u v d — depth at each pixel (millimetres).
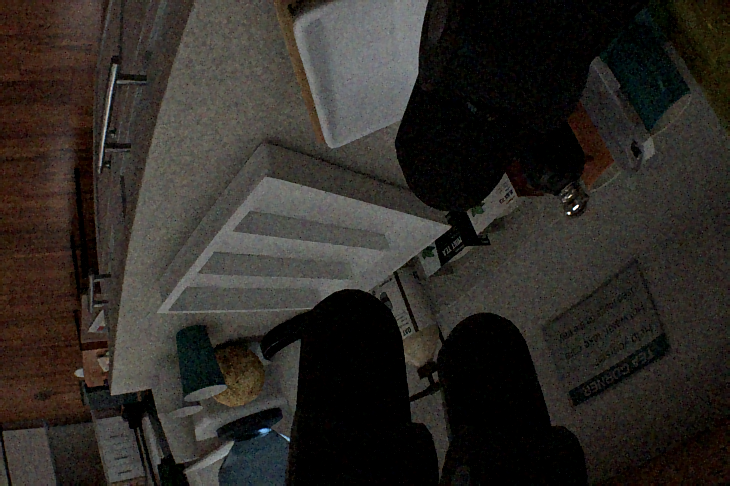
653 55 375
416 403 883
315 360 71
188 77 245
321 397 64
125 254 376
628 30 396
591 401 587
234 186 349
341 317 75
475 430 66
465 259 711
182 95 254
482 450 62
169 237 377
